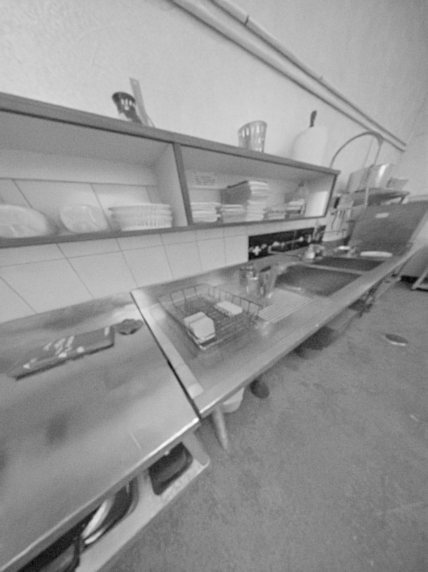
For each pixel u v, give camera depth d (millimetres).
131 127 415
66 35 441
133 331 673
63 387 445
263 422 904
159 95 592
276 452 783
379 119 1446
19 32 404
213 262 1066
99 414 370
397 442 780
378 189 1281
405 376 1086
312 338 1289
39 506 248
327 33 845
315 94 963
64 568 404
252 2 627
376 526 576
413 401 941
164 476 569
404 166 2072
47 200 544
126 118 452
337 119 1153
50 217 565
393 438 795
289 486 679
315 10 766
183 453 623
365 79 1140
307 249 1631
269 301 762
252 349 525
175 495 557
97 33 466
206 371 460
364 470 704
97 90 509
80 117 362
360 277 1041
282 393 1047
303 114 975
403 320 1638
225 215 716
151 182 672
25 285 604
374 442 787
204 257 1008
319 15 785
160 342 591
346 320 1307
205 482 710
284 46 735
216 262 1081
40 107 329
